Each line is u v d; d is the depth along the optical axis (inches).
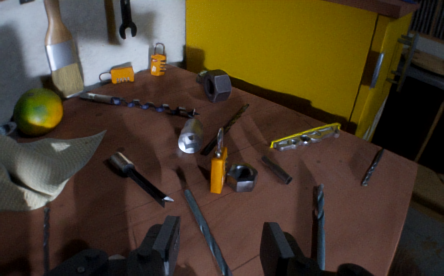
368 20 14.36
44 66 16.38
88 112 16.88
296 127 16.17
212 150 14.04
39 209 10.14
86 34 17.86
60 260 8.36
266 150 14.20
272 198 11.43
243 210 10.86
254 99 18.97
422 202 53.38
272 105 18.35
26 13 13.89
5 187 9.38
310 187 12.01
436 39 51.37
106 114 16.71
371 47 15.05
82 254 3.41
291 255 4.03
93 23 17.90
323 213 10.50
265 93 22.05
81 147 13.17
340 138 15.38
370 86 15.51
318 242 9.33
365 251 9.15
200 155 13.68
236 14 20.37
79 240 9.16
